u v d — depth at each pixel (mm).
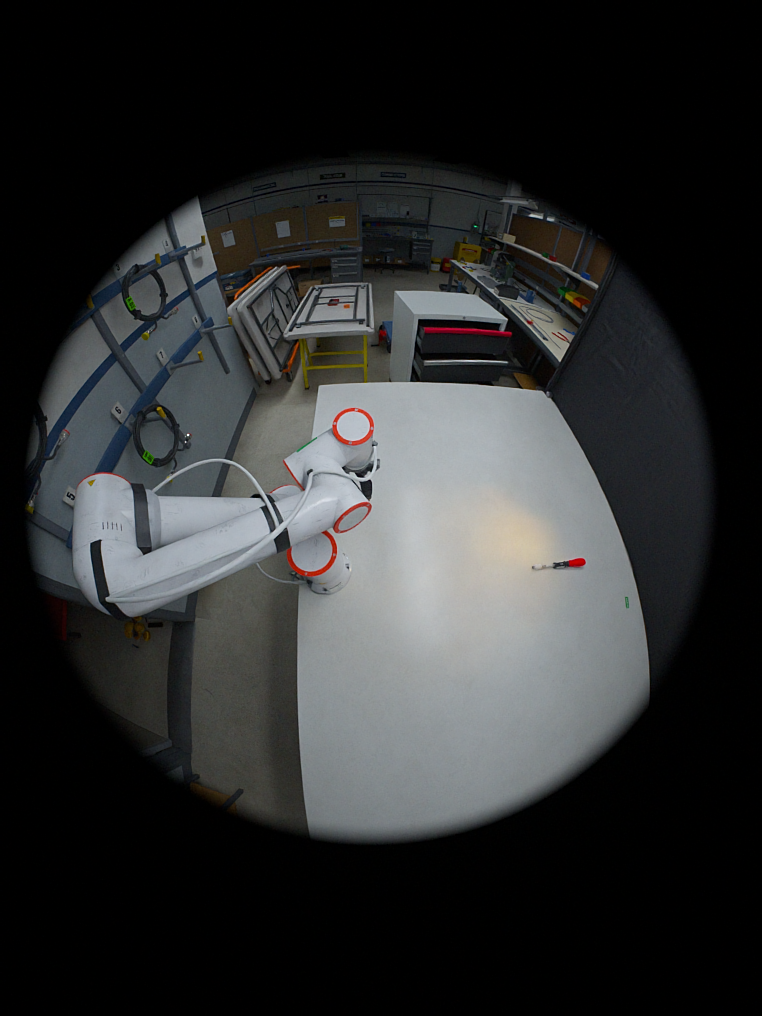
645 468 624
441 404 1072
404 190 3248
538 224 1472
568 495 841
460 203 3397
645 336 491
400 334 1660
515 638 607
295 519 354
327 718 515
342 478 421
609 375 728
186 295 1060
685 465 443
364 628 638
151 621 1250
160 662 1124
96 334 554
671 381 439
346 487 410
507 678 553
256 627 1297
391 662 592
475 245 4182
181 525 365
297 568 512
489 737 471
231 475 1823
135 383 849
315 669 581
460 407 1065
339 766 444
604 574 679
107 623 1186
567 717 463
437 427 999
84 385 570
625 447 715
